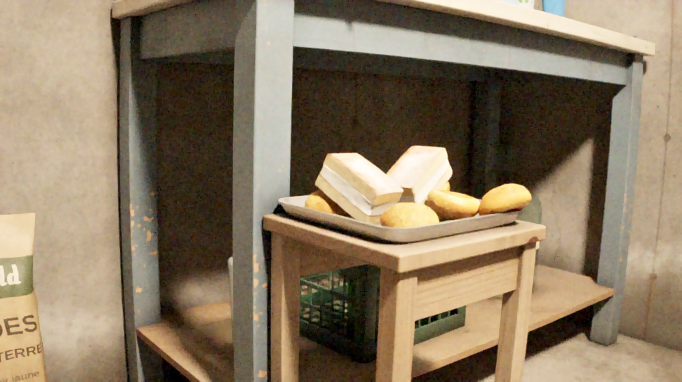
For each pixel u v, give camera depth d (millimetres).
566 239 1958
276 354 908
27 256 1071
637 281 1770
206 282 1511
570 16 1881
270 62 870
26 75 1173
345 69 1625
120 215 1347
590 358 1641
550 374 1543
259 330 918
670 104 1653
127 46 1238
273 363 916
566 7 1888
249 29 864
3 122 1156
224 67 1466
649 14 1675
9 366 1015
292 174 1637
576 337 1801
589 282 1762
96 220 1312
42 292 1250
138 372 1332
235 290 945
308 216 835
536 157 2027
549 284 1741
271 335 914
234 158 918
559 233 1977
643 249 1750
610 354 1665
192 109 1428
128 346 1363
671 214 1675
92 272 1320
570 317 1960
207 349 1223
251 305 911
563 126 1938
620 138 1655
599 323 1739
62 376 1297
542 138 2003
